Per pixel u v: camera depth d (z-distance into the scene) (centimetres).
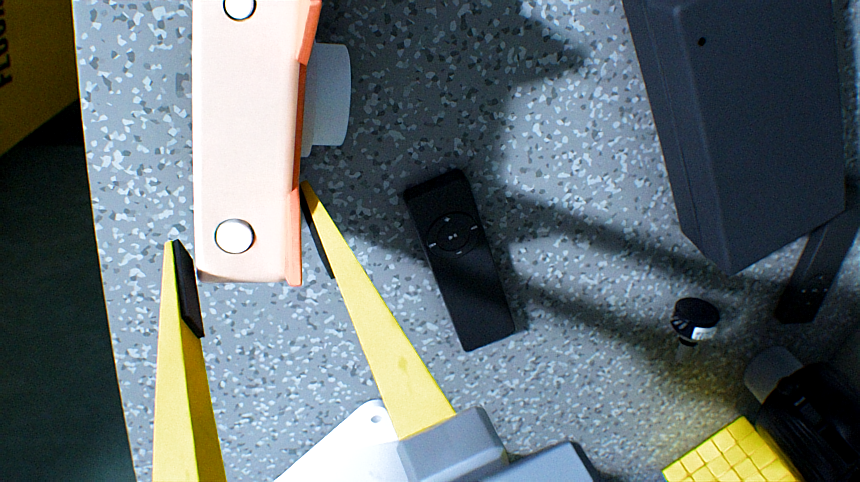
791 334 35.7
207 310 26.3
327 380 29.5
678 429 37.6
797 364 34.6
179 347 15.7
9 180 88.0
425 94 23.7
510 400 32.8
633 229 29.0
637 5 22.1
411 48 22.7
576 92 25.0
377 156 24.5
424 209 25.1
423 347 29.7
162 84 21.4
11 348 59.5
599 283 30.2
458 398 31.9
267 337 27.6
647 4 21.4
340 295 27.3
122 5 19.9
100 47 20.3
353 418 30.5
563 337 31.4
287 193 17.8
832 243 31.4
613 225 28.6
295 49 15.9
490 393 32.2
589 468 10.4
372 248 26.5
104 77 20.8
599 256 29.3
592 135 26.1
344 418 30.9
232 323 26.8
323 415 30.5
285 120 16.7
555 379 32.8
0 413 52.4
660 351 33.6
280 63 15.9
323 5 21.3
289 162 17.3
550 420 34.3
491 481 10.6
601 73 24.8
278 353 28.1
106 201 23.0
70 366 58.6
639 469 38.7
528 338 30.9
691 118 22.7
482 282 27.5
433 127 24.4
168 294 17.2
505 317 28.7
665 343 33.4
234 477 31.4
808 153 24.1
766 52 21.4
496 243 27.7
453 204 25.3
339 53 18.7
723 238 25.4
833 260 32.1
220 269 18.5
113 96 21.2
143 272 24.8
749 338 34.9
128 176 22.7
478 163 25.6
